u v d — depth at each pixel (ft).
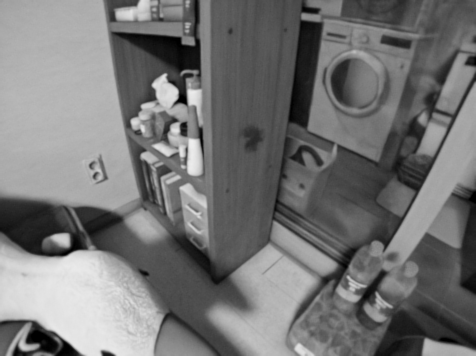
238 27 1.537
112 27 2.376
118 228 3.694
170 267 3.205
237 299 2.880
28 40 2.058
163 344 1.310
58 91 2.474
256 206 2.795
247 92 1.886
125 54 2.693
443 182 1.654
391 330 2.489
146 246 3.458
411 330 2.466
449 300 2.747
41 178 2.741
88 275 1.272
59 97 2.511
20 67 2.110
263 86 1.979
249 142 2.187
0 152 2.294
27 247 2.231
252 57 1.750
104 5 2.320
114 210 3.729
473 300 2.737
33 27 2.038
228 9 1.417
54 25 2.148
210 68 1.552
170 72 3.225
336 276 2.909
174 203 3.329
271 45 1.822
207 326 2.594
